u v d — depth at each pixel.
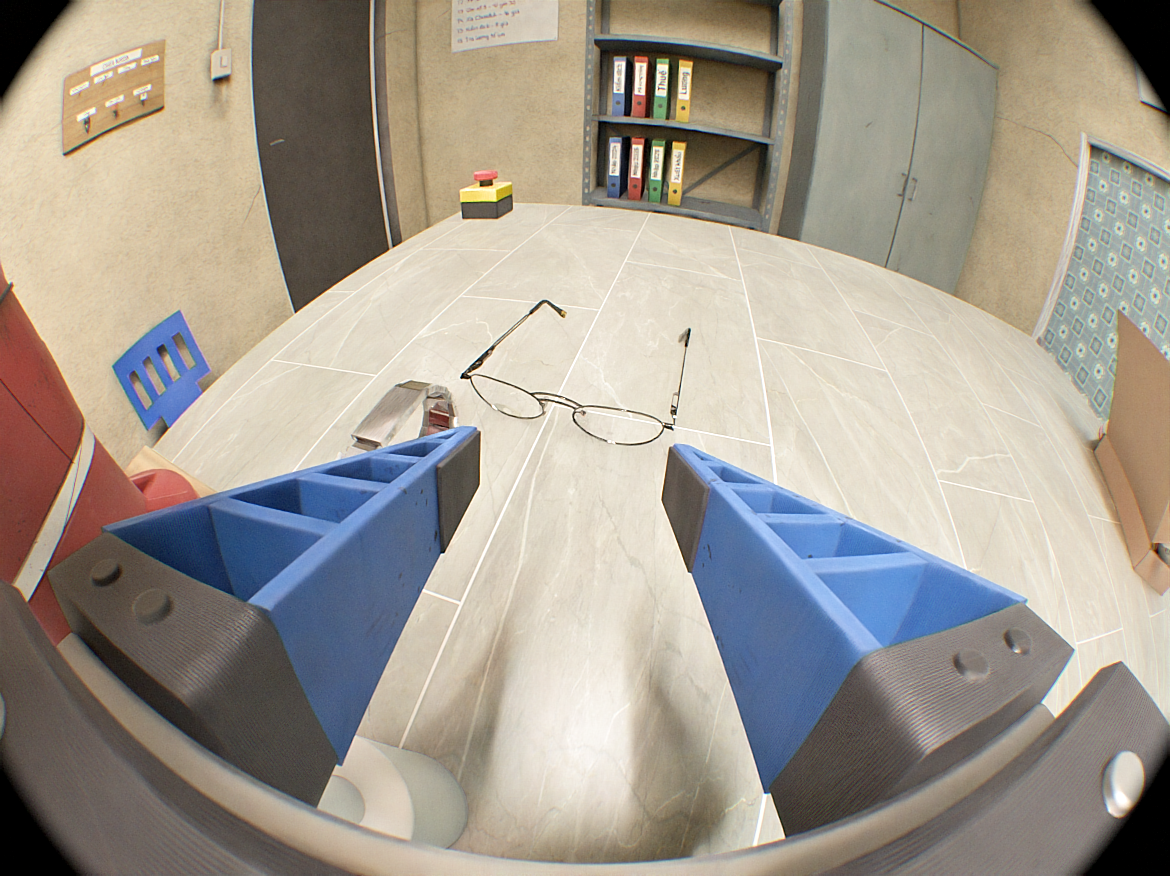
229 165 0.864
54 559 0.056
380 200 1.871
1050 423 0.288
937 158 1.013
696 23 1.238
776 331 0.363
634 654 0.158
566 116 1.738
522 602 0.175
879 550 0.050
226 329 1.116
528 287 0.412
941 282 1.373
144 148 0.480
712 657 0.155
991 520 0.195
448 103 1.751
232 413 0.264
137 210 0.569
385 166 1.792
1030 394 0.333
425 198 2.184
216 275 1.001
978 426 0.274
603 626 0.167
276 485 0.051
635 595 0.179
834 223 1.411
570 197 2.053
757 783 0.112
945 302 0.530
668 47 1.225
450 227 0.603
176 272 0.820
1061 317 0.417
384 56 1.332
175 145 0.596
